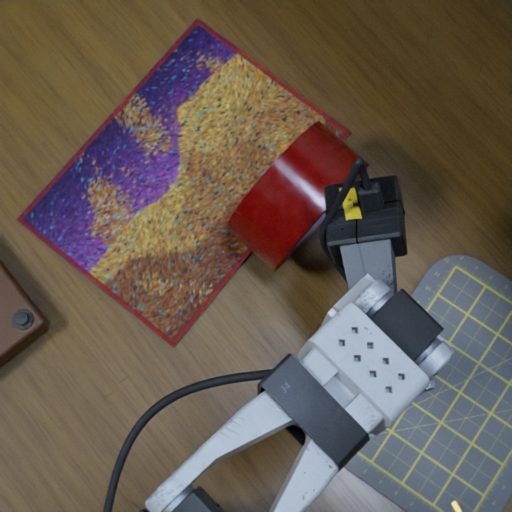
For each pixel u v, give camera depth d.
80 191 0.700
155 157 0.707
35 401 0.665
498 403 0.663
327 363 0.434
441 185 0.705
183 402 0.665
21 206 0.699
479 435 0.658
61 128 0.714
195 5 0.739
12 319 0.653
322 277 0.687
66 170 0.704
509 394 0.665
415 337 0.446
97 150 0.708
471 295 0.682
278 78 0.723
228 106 0.717
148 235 0.692
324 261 0.690
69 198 0.699
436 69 0.727
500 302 0.681
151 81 0.722
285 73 0.726
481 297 0.682
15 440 0.658
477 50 0.731
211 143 0.710
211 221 0.695
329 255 0.534
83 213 0.696
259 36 0.733
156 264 0.687
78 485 0.651
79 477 0.653
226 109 0.716
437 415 0.661
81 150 0.708
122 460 0.447
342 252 0.516
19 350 0.664
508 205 0.701
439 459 0.654
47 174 0.705
